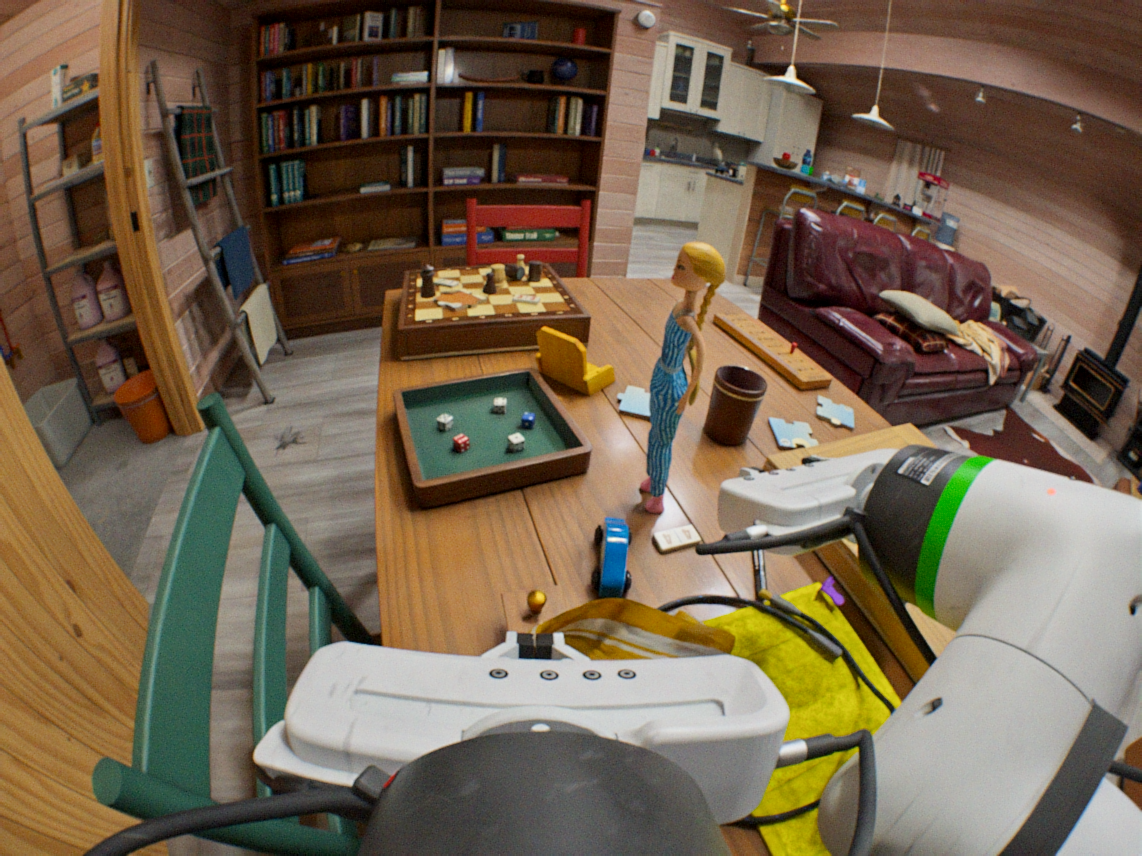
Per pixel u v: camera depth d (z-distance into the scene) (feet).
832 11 10.047
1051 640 0.354
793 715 1.098
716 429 2.092
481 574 1.446
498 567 1.476
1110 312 7.912
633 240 15.609
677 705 0.542
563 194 8.832
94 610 2.210
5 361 3.405
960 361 6.652
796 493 0.936
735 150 18.959
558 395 2.317
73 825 0.891
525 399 2.216
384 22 5.502
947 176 12.825
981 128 9.865
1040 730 0.297
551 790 0.258
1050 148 7.594
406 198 7.860
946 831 0.296
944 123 11.396
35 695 1.158
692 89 15.523
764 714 0.462
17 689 1.019
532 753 0.299
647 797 0.269
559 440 1.989
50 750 1.062
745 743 0.433
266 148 5.616
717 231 12.803
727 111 16.596
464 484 1.637
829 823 0.441
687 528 1.649
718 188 12.258
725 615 1.375
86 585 2.207
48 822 0.717
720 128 17.049
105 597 2.445
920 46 8.393
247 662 3.133
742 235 11.721
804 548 0.831
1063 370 10.176
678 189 17.726
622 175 8.959
